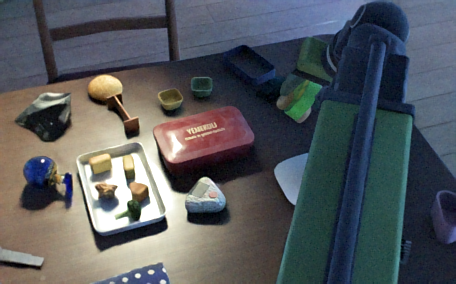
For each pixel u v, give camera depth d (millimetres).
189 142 1281
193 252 1157
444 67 2778
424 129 2495
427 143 1368
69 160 1315
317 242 525
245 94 1473
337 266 475
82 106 1434
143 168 1298
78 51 2813
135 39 2884
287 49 1598
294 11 3067
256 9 3074
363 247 523
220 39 2895
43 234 1180
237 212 1225
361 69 702
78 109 1426
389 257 516
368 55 694
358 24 805
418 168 1316
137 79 1504
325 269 504
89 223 1200
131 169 1255
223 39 2895
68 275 1118
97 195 1245
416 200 1254
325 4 3116
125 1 3104
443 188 1278
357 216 512
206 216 1217
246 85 1496
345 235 494
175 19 1932
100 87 1430
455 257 1160
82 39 2877
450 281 1123
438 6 3120
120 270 1128
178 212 1223
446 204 1224
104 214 1212
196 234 1186
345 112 640
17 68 2721
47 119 1366
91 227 1194
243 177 1290
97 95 1431
